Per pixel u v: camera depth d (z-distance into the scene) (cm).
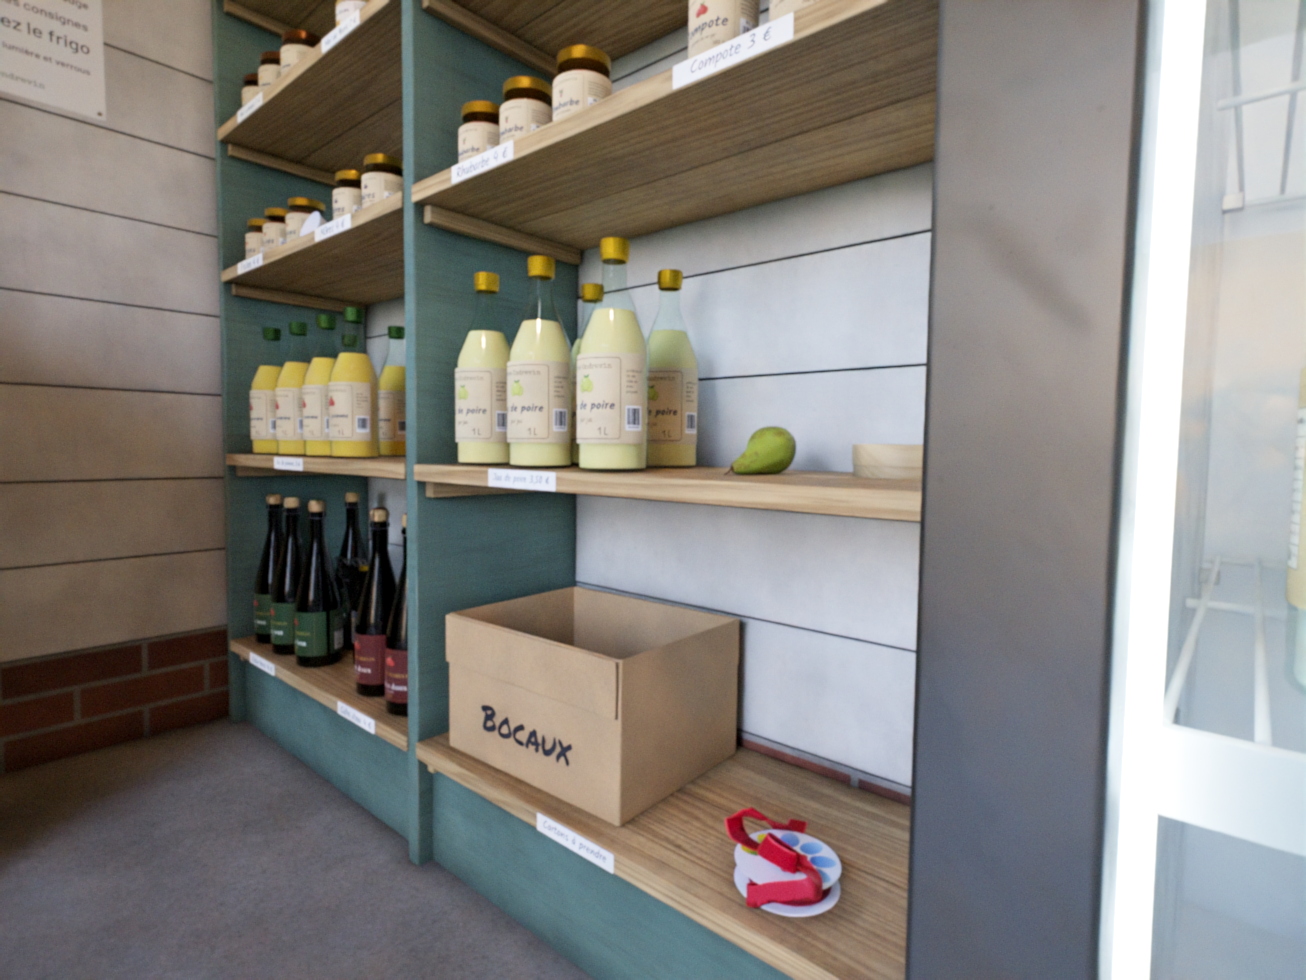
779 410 97.9
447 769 98.1
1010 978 19.3
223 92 149.8
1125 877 21.8
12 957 86.4
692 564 109.2
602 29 107.2
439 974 84.1
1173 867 49.1
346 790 126.1
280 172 159.1
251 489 157.6
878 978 58.9
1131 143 16.8
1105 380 17.3
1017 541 18.8
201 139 152.1
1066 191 17.7
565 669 85.2
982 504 19.3
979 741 19.6
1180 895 58.2
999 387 18.9
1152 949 37.9
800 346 95.3
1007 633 19.0
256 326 156.8
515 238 110.8
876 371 88.3
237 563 156.2
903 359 86.0
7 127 129.0
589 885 83.5
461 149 96.8
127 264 143.3
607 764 82.1
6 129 128.9
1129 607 19.5
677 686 89.1
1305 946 57.4
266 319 158.3
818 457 94.1
